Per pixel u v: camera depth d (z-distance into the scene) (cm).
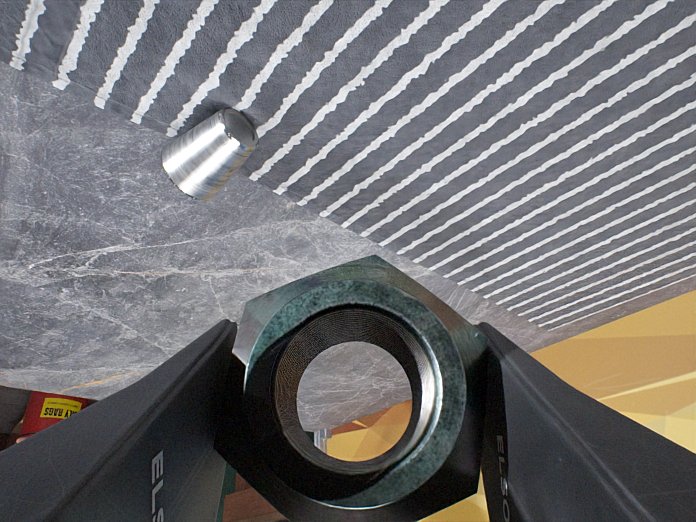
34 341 65.2
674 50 31.6
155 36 29.6
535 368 7.4
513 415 7.3
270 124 35.1
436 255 50.6
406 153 38.4
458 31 30.0
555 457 6.0
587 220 46.5
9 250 47.8
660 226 47.7
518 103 34.7
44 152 37.4
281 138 36.6
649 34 30.6
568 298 59.5
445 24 29.6
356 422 101.0
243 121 34.5
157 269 51.5
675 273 55.3
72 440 5.5
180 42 29.9
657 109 35.6
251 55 30.9
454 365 7.5
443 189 42.1
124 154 37.9
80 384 79.1
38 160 38.1
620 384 62.7
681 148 38.9
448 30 29.9
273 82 32.5
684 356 58.0
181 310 59.3
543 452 6.3
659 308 61.7
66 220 44.3
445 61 31.7
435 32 30.0
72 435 5.6
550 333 68.4
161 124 35.3
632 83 33.6
